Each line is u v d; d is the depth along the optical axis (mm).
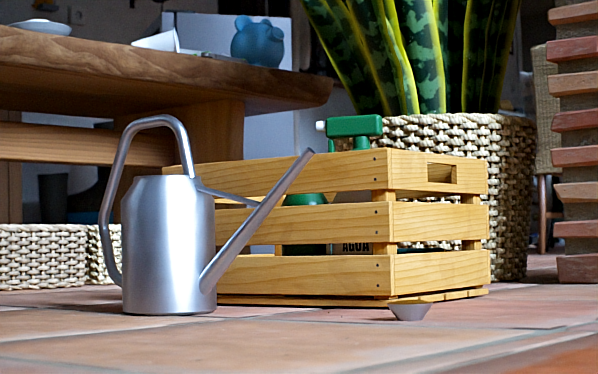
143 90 2406
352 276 1320
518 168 1989
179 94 2489
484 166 1526
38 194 4367
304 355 800
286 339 936
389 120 1951
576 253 1819
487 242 1961
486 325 1019
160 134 2680
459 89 2098
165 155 2688
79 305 1552
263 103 2692
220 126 2611
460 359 742
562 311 1168
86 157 2481
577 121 1804
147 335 1004
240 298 1438
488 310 1227
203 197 1297
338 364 735
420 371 689
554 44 1835
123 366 747
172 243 1268
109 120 4699
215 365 746
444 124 1917
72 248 2203
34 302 1622
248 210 1425
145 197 1274
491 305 1316
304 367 723
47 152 2390
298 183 1374
